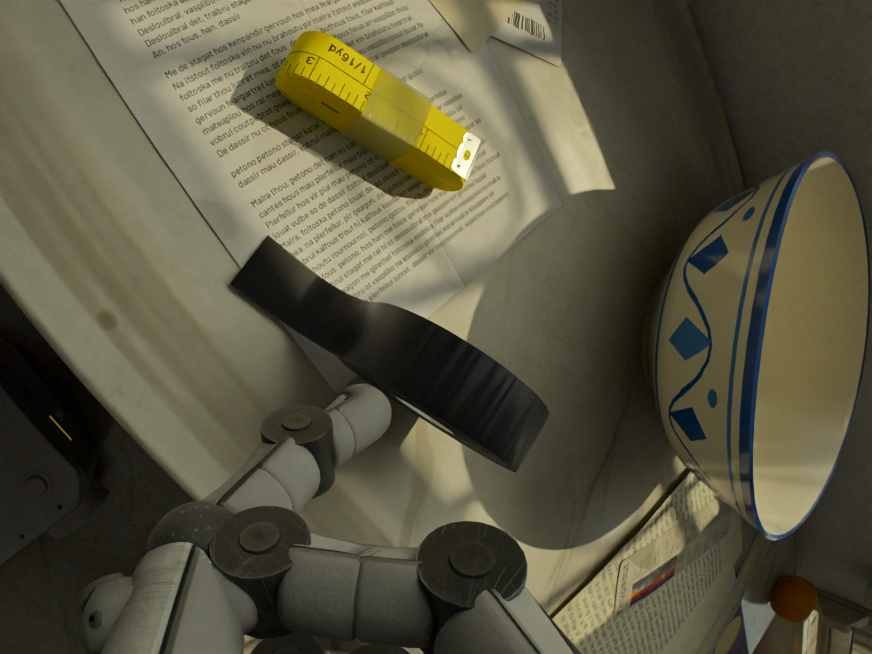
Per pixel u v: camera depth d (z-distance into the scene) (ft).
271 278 0.604
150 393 0.546
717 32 1.095
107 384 0.519
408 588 0.208
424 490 0.772
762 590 1.827
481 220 0.775
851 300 1.040
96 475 2.881
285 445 0.303
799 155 1.127
